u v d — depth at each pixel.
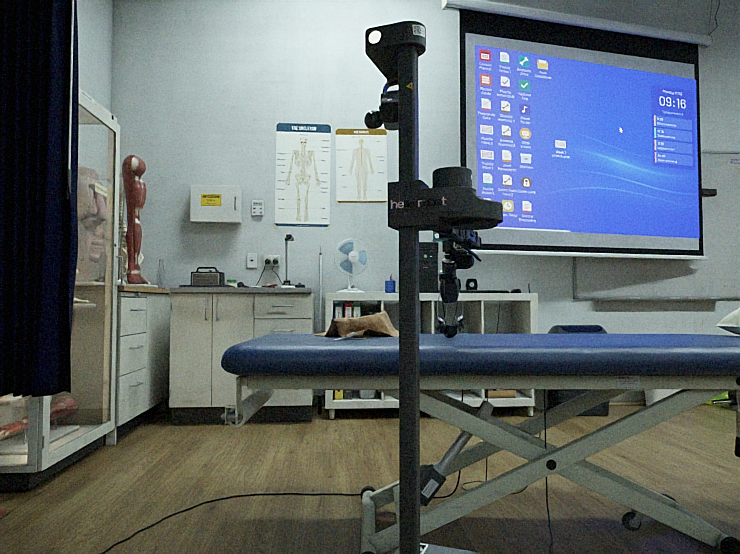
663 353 1.551
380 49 1.169
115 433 2.996
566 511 2.046
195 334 3.483
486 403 1.848
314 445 2.989
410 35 1.139
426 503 1.821
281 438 3.143
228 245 4.024
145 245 3.982
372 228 4.104
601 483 1.721
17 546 1.753
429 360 1.543
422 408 1.731
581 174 3.900
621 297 4.198
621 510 2.056
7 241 2.095
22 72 2.115
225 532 1.859
